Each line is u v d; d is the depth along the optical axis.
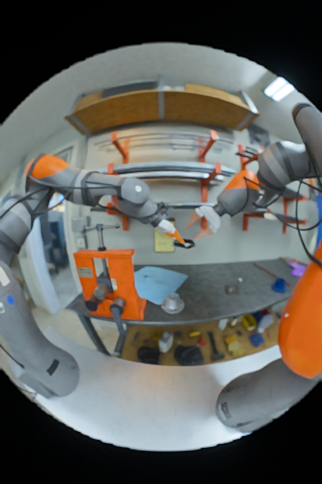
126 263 0.319
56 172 0.236
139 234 0.864
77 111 0.302
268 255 0.919
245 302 0.418
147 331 0.975
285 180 0.199
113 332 1.114
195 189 0.792
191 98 0.355
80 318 0.408
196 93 0.303
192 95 0.326
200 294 0.517
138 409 0.117
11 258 0.151
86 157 0.702
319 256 0.070
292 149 0.125
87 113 0.364
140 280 0.652
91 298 0.320
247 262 0.866
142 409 0.119
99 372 0.227
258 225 0.852
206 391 0.176
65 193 0.293
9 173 0.544
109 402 0.120
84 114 0.362
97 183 0.308
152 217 0.457
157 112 0.510
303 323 0.056
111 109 0.405
